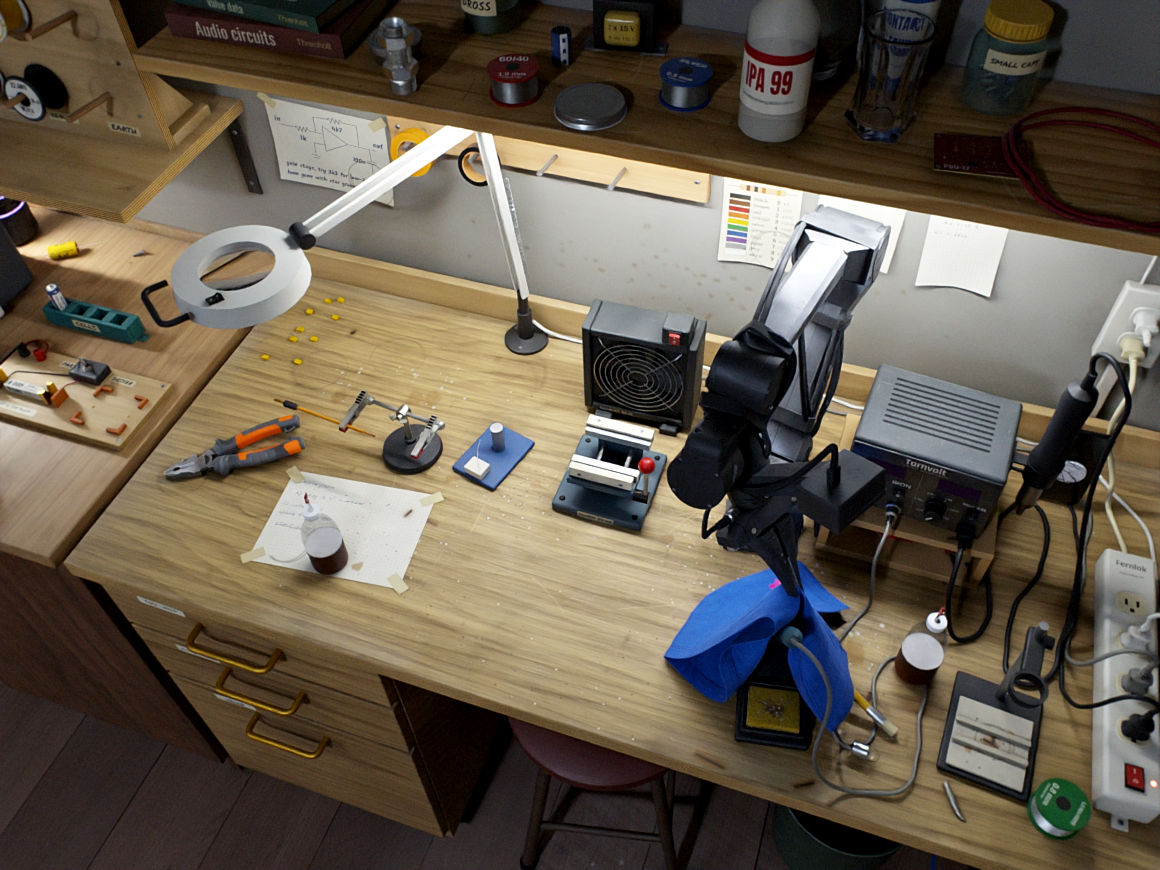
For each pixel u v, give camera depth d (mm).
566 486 1310
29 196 1283
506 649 1172
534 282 1498
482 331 1528
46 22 1234
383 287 1579
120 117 1316
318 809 1846
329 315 1557
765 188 1239
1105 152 939
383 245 1548
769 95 918
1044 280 1206
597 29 1060
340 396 1443
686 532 1277
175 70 1087
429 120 1022
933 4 923
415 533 1282
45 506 1321
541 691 1136
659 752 1087
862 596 1210
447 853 1790
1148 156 934
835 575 1231
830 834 1797
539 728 1429
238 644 1318
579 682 1142
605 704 1124
